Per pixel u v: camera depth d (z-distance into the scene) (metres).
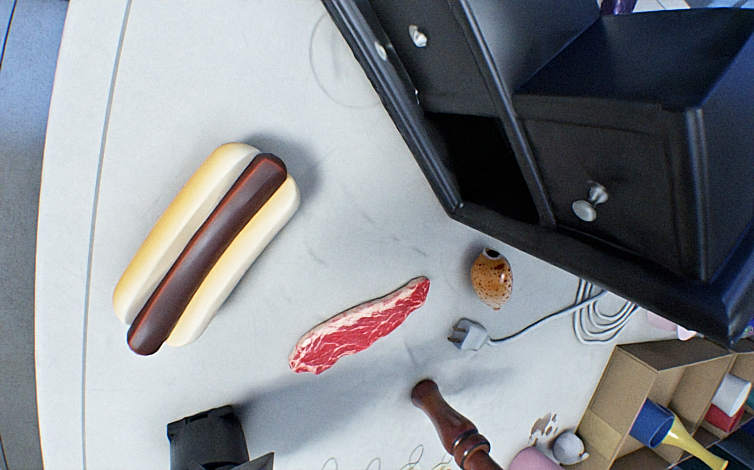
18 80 0.691
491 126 0.325
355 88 0.285
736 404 0.794
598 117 0.166
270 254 0.297
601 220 0.217
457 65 0.223
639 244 0.204
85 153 0.222
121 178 0.236
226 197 0.233
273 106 0.264
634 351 0.581
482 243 0.391
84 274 0.242
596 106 0.163
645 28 0.181
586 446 0.606
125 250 0.250
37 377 0.247
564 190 0.226
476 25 0.184
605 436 0.581
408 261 0.357
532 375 0.509
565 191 0.226
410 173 0.328
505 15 0.188
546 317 0.478
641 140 0.157
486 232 0.311
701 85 0.130
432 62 0.242
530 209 0.282
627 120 0.154
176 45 0.226
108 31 0.207
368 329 0.348
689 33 0.158
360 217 0.321
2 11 0.624
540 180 0.236
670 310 0.188
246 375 0.320
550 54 0.209
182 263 0.234
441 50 0.225
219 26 0.233
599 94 0.162
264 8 0.241
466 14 0.182
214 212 0.235
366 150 0.304
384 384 0.394
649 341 0.647
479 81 0.218
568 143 0.196
